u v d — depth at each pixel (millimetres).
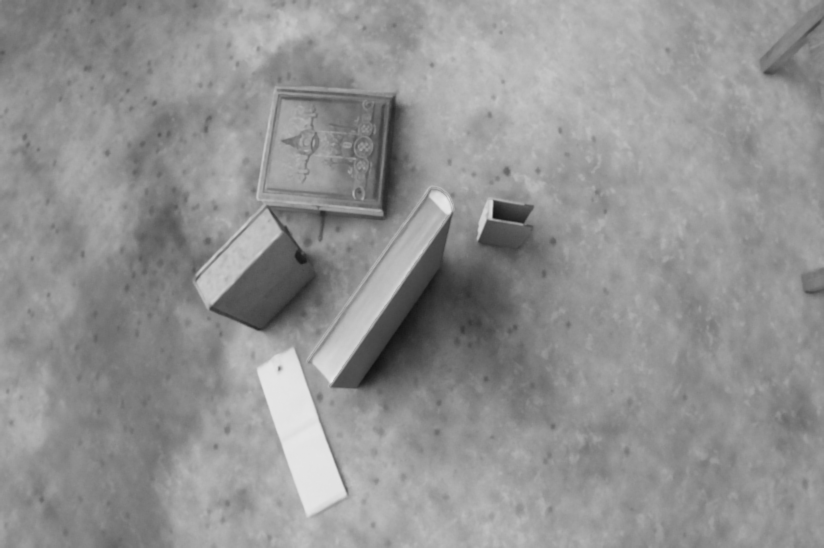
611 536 869
